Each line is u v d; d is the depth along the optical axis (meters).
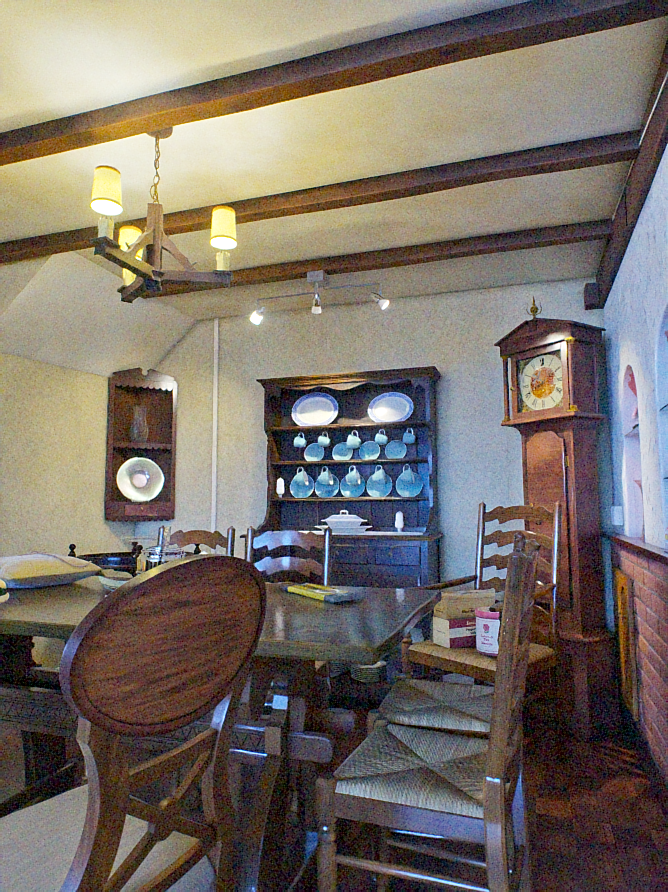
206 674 0.869
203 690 0.867
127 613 0.733
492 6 1.492
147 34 1.576
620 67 1.703
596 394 2.901
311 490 3.597
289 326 3.814
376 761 1.380
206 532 2.616
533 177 2.276
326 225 2.660
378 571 3.035
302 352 3.769
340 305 3.719
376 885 1.624
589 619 2.786
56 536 3.395
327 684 1.730
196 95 1.757
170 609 0.788
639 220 2.201
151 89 1.785
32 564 2.039
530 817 1.995
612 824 1.950
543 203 2.474
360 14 1.515
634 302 2.351
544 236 2.682
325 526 3.445
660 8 1.420
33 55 1.648
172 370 4.054
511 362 3.124
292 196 2.362
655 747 2.134
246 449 3.828
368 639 1.259
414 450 3.459
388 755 1.409
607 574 3.119
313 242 2.832
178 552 1.886
